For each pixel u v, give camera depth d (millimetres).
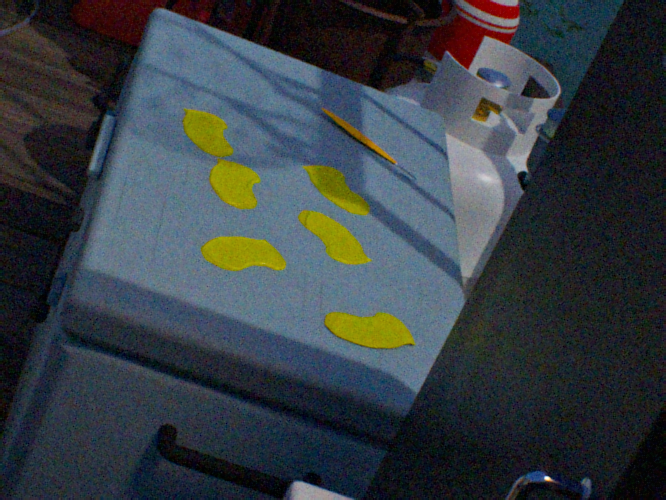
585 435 930
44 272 2337
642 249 945
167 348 1535
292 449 1590
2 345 2166
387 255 1812
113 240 1614
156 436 1584
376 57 2649
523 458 1016
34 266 2340
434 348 1683
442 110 2353
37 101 2760
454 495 1123
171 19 2123
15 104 2721
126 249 1609
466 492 1101
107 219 1642
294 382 1552
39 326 2047
